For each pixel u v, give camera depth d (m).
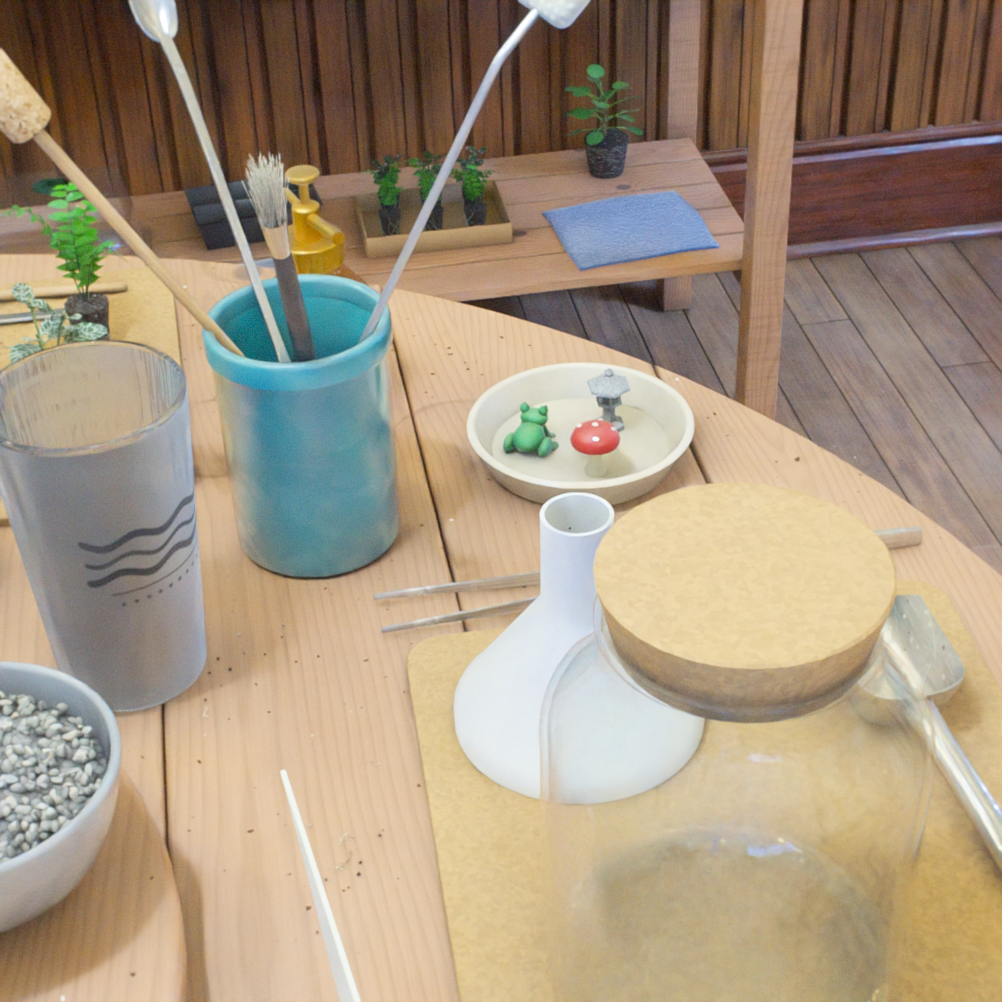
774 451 0.979
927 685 0.801
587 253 2.432
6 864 0.622
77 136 2.721
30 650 0.865
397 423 1.015
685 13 2.619
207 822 0.769
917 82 2.908
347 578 0.902
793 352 2.790
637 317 2.893
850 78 2.885
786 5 2.157
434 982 0.696
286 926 0.721
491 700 0.777
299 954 0.709
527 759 0.762
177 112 2.726
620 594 0.574
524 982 0.686
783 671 0.546
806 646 0.550
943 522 2.425
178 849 0.757
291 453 0.855
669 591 0.574
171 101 2.715
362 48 2.731
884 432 2.604
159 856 0.707
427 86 2.771
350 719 0.818
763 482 0.956
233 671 0.848
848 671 0.564
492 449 0.980
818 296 2.928
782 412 2.654
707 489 0.619
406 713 0.820
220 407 0.867
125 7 2.623
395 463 0.903
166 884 0.695
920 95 2.923
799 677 0.551
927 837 0.740
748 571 0.581
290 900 0.732
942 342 2.800
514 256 2.439
